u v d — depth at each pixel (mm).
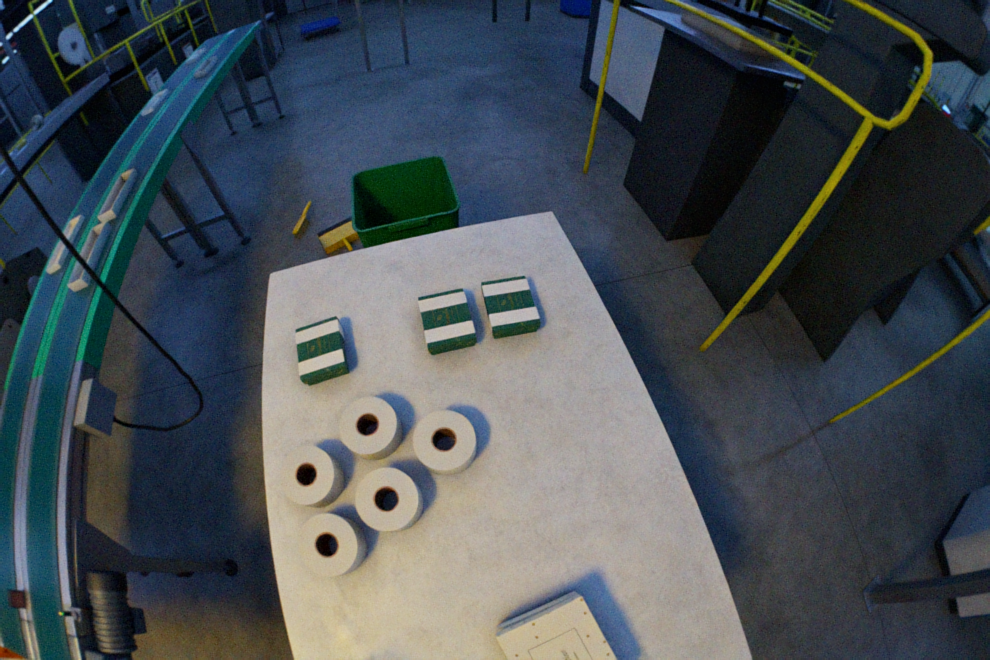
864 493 1229
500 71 3468
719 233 1693
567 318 837
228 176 2505
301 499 564
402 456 667
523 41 4174
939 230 839
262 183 2408
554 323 830
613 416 714
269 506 597
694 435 1458
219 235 2113
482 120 2809
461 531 597
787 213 1245
